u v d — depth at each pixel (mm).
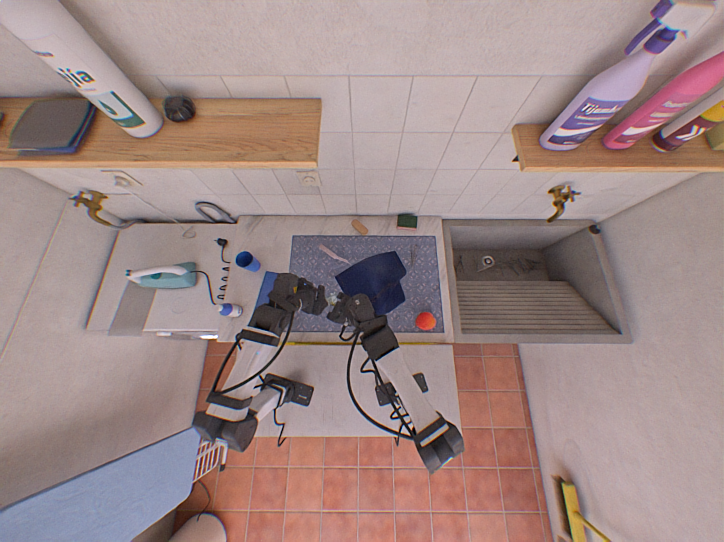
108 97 439
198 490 1513
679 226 867
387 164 777
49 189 884
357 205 1022
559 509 1306
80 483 826
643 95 552
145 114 494
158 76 516
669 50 466
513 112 595
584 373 1238
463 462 1555
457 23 427
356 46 462
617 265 1078
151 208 1055
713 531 780
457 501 1494
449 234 1111
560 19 421
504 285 1222
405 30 437
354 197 963
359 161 765
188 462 1232
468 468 1547
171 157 510
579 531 1202
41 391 863
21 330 812
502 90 542
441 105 578
